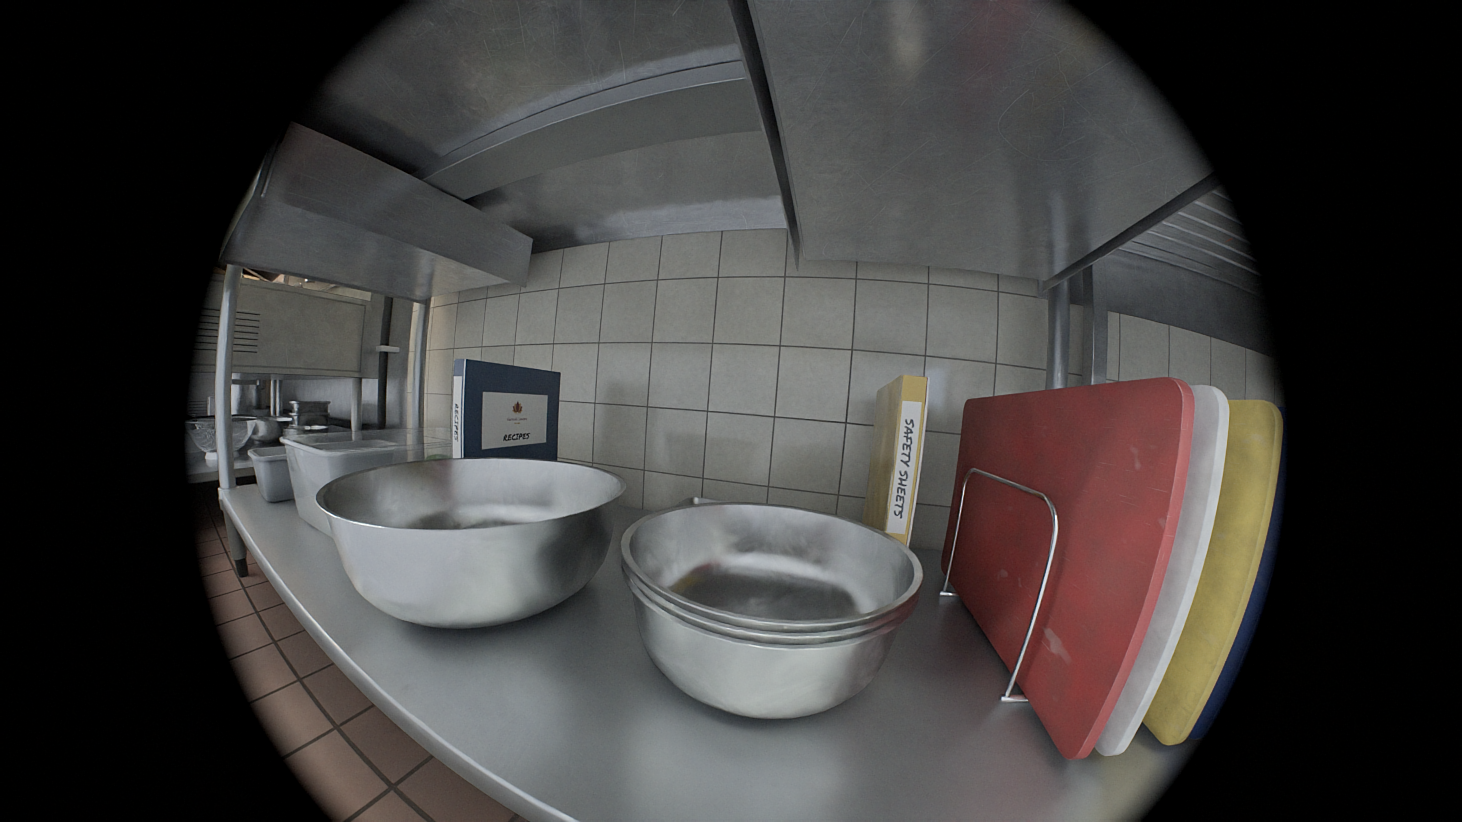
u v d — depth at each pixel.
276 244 0.374
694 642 0.217
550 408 0.735
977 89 0.195
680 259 0.783
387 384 1.116
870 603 0.350
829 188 0.380
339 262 0.523
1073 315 0.583
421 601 0.240
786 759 0.212
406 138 0.397
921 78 0.201
